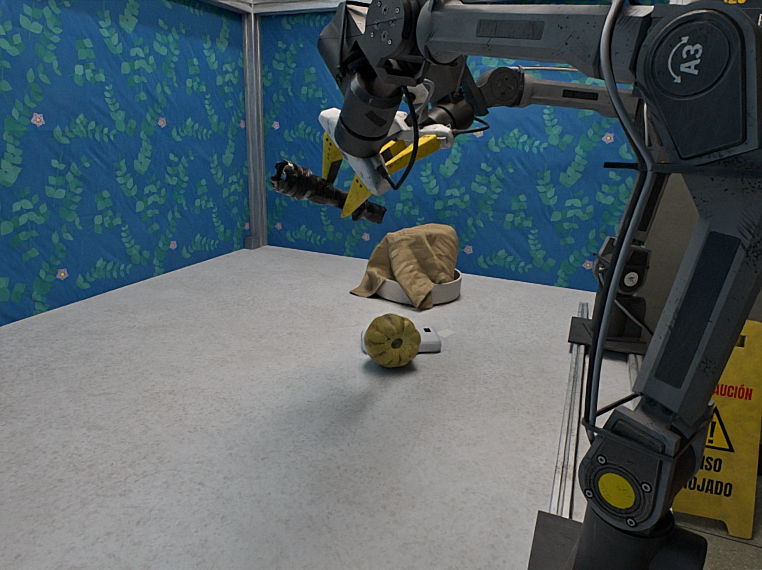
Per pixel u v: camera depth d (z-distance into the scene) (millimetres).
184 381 777
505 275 1378
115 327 969
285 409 712
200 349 889
